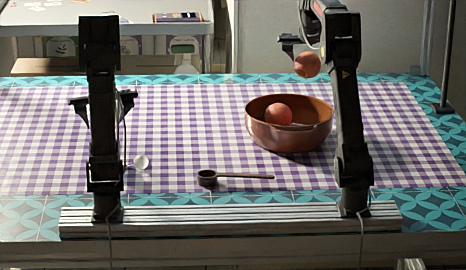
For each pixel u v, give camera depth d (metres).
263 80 2.969
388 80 2.988
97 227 2.033
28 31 3.081
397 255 2.113
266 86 2.917
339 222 2.069
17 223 2.094
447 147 2.511
